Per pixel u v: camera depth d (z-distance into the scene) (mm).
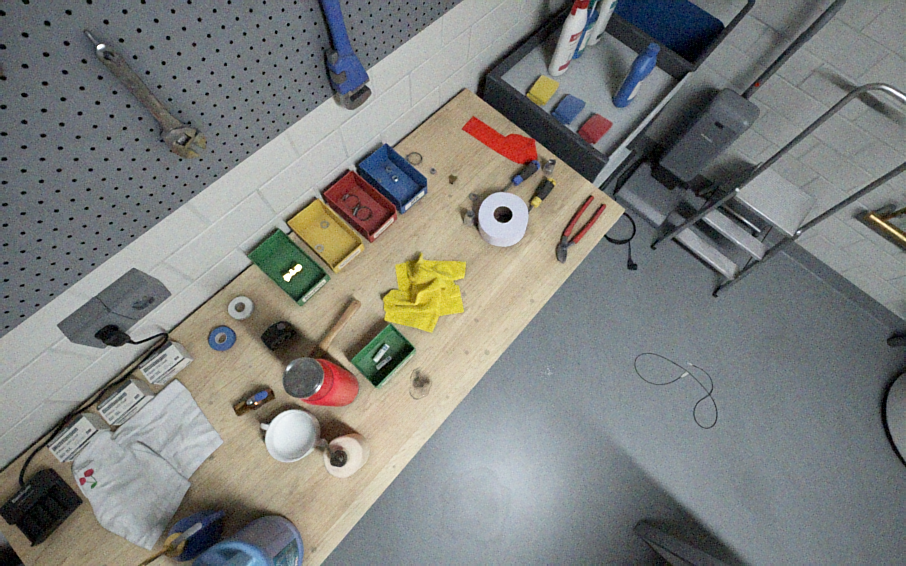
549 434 1819
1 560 1124
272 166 895
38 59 460
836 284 2135
